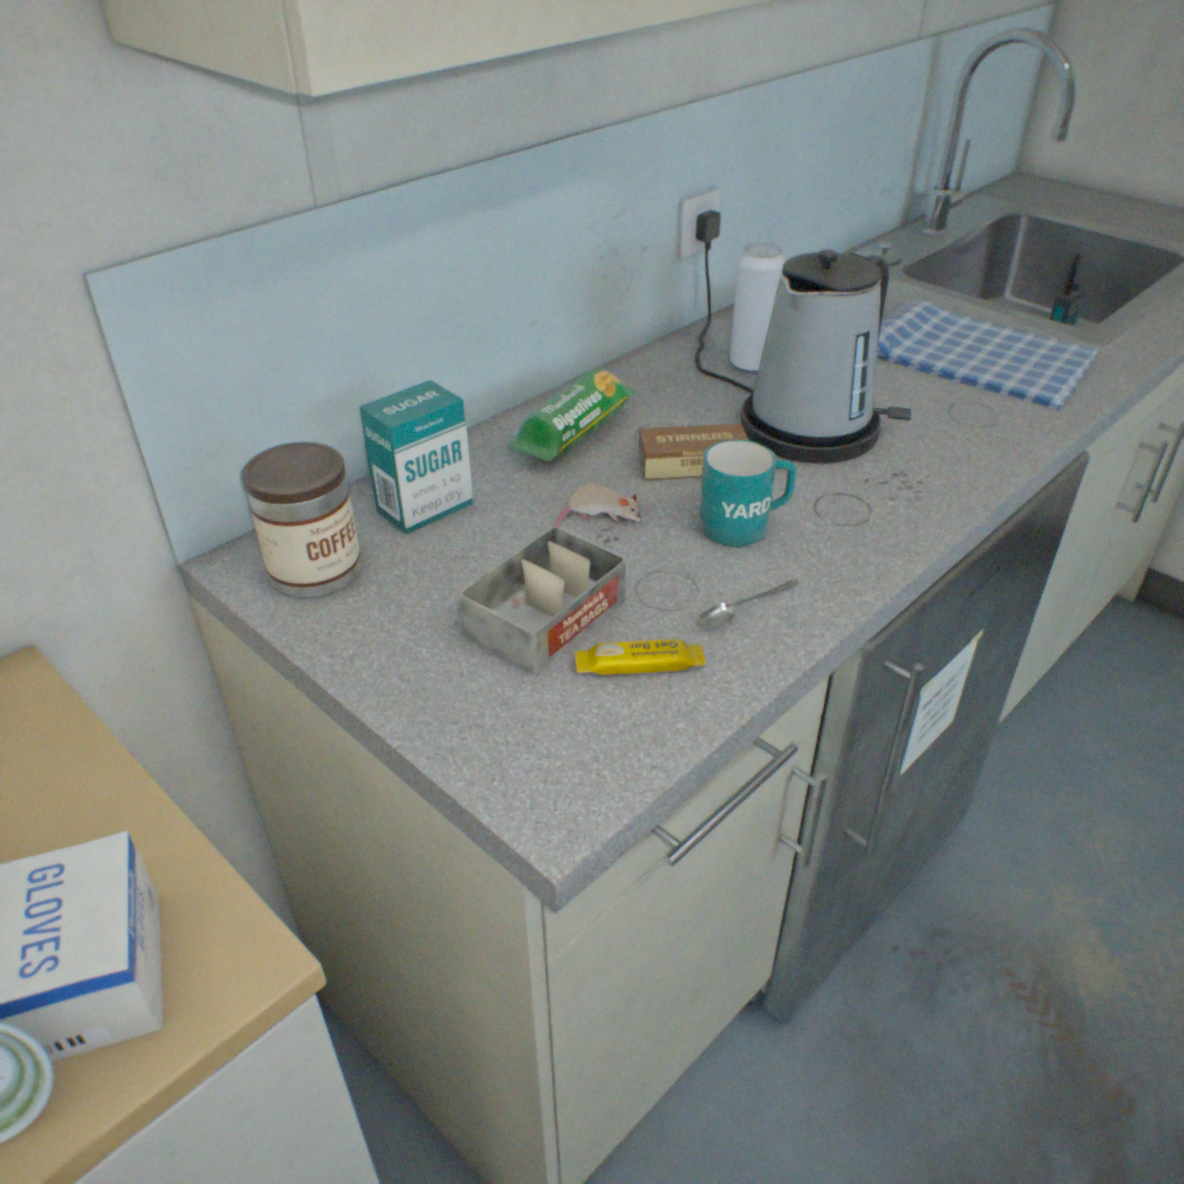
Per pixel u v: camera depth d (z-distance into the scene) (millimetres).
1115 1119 1531
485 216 1222
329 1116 863
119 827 855
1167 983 1705
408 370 1240
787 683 975
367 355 1185
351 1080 1583
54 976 661
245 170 989
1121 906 1823
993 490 1237
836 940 1591
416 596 1080
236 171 983
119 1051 704
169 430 1045
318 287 1098
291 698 1056
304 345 1117
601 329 1466
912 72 1764
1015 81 2057
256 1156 808
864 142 1751
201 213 976
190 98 922
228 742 1300
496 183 1212
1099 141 2101
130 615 1114
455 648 1015
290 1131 828
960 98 1777
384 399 1129
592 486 1191
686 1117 1538
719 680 979
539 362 1402
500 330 1322
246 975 749
